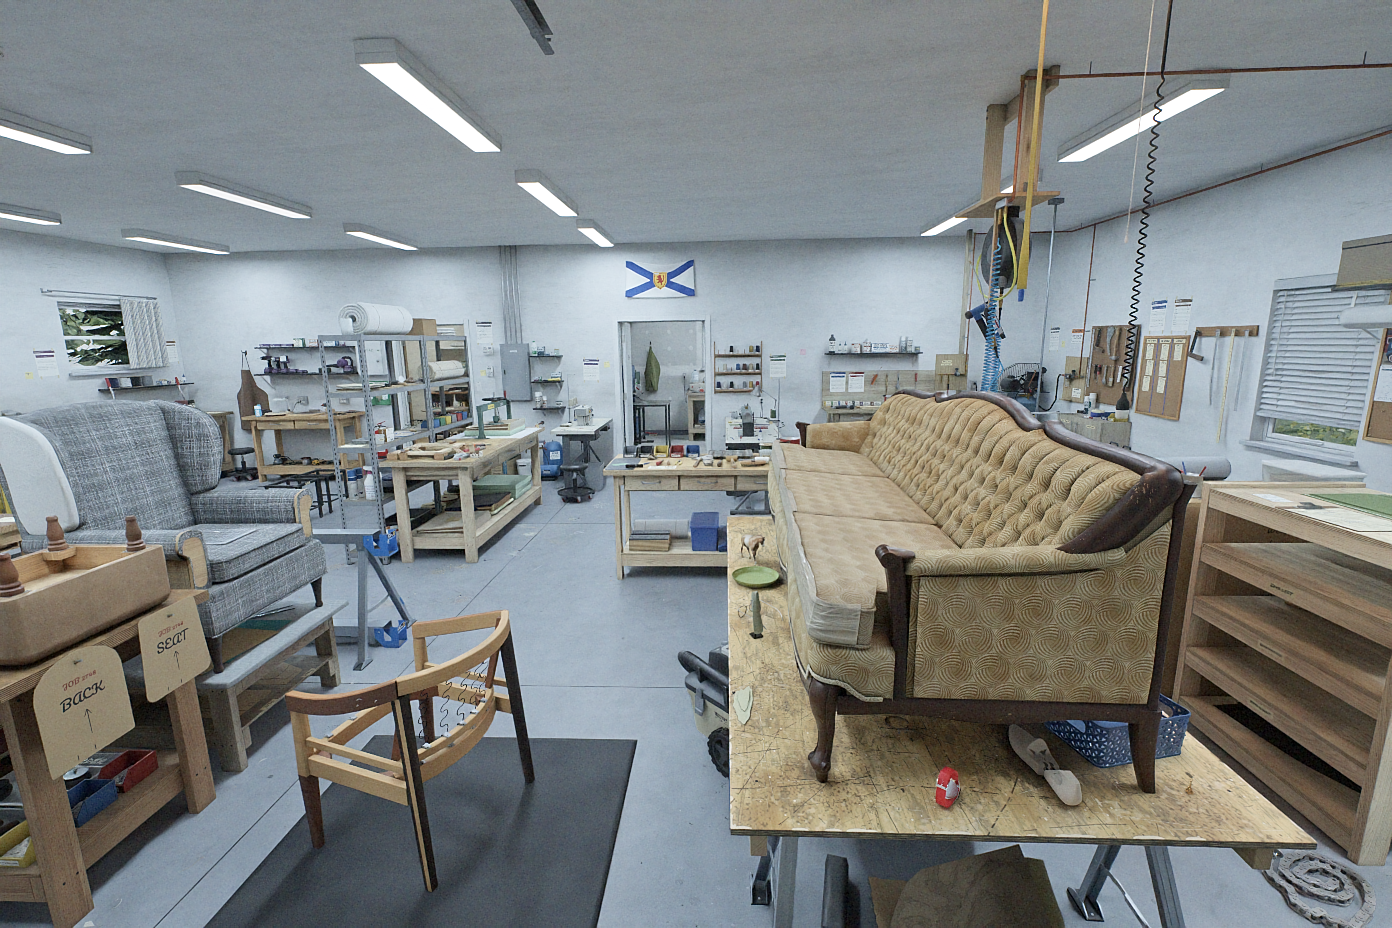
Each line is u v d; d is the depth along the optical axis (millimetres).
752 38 2597
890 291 7912
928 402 2880
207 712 2753
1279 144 4173
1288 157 4488
